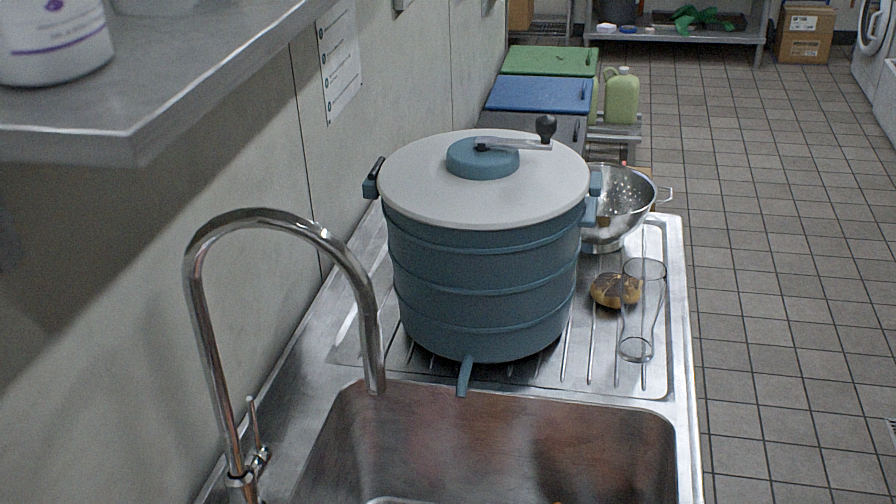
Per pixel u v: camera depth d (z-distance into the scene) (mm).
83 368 828
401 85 1964
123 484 917
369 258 1680
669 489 1205
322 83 1435
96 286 838
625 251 1684
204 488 1087
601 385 1334
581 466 1361
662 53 5455
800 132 4295
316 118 1420
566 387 1333
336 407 1318
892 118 4145
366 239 1704
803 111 4534
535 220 1203
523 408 1325
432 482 1454
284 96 1275
